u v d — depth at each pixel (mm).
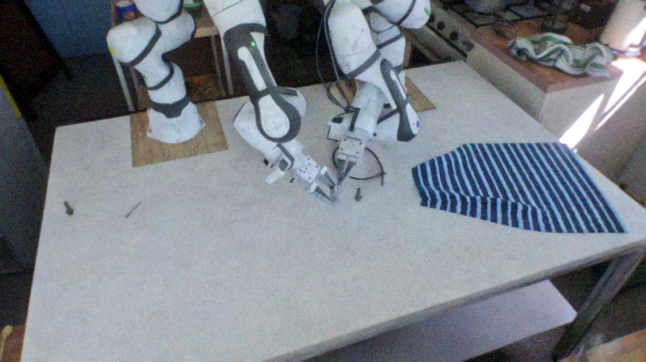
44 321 1002
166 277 1093
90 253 1145
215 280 1089
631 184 2144
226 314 1021
